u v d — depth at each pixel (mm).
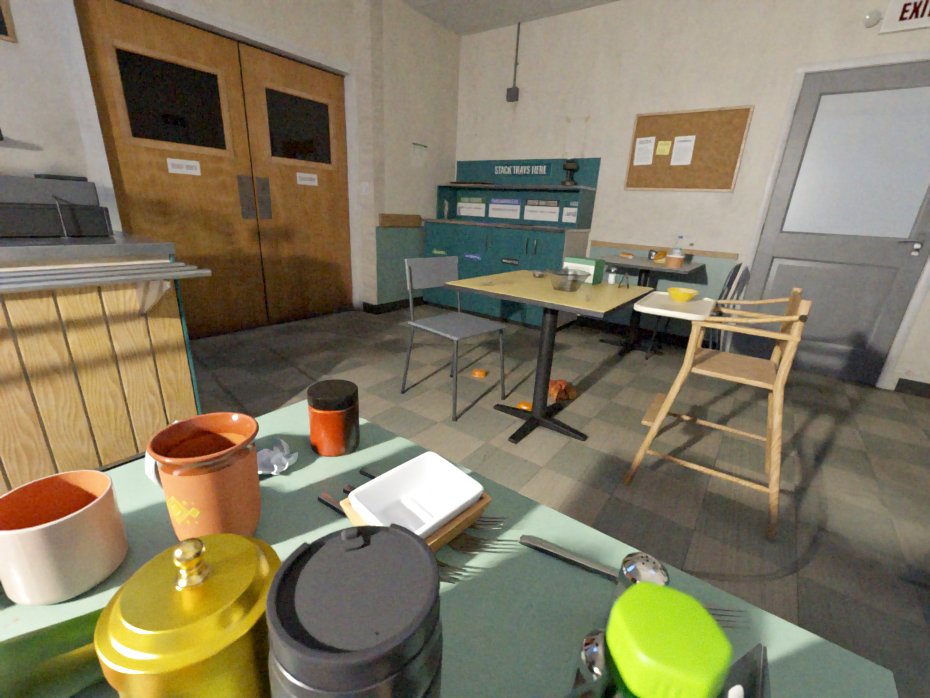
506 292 1768
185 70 6066
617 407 2492
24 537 315
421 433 2087
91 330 1383
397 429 2111
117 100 2550
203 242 3117
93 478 386
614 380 2902
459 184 4323
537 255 3779
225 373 2662
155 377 1565
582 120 3812
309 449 577
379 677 164
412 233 4420
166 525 432
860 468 1996
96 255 1336
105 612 201
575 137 3883
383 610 180
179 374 1629
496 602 367
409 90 3954
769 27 2940
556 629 347
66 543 331
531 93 4027
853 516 1659
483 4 3617
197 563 206
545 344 2064
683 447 2093
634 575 301
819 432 2325
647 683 97
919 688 1047
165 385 1598
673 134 3410
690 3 3164
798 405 2662
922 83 2597
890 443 2248
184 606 196
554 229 3612
